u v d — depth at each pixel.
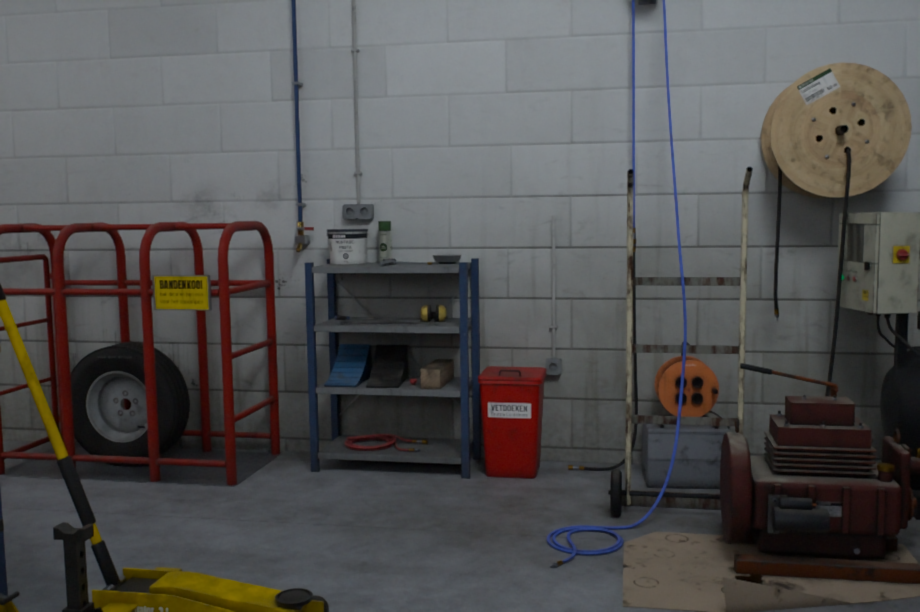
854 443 3.106
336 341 4.716
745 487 3.106
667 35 4.271
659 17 4.268
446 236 4.569
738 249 4.317
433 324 4.349
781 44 4.183
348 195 4.639
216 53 4.689
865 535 3.115
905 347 3.804
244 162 4.722
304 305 4.747
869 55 4.120
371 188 4.613
